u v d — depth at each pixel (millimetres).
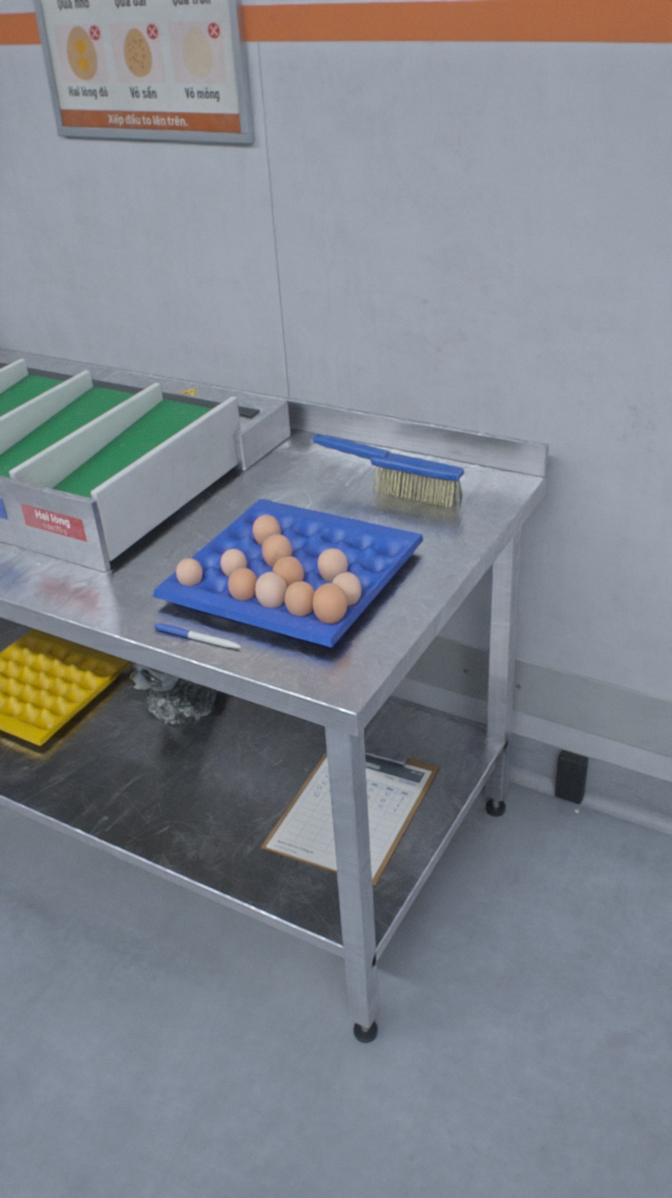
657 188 1518
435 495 1721
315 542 1598
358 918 1590
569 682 2086
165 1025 1838
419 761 2044
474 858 2117
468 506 1713
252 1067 1762
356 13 1601
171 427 1816
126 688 2295
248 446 1855
